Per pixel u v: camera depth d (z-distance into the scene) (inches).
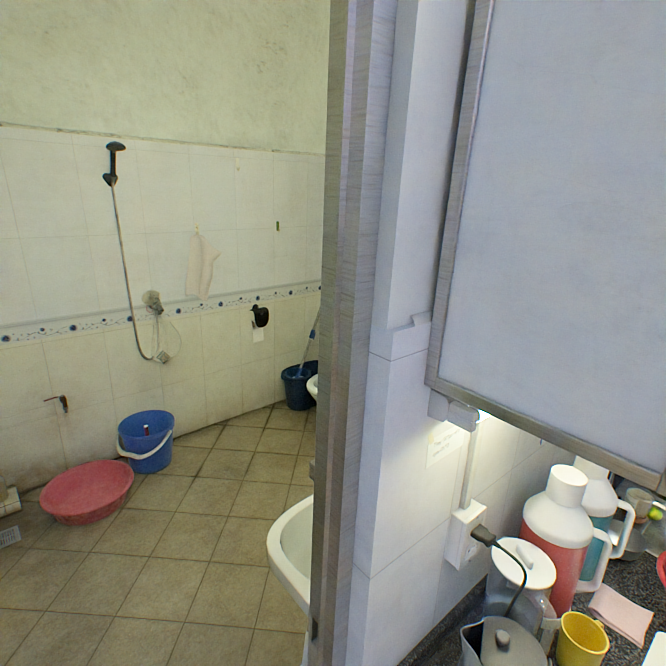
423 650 37.12
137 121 95.41
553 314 19.93
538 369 20.97
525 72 18.92
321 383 26.34
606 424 19.20
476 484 36.23
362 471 27.35
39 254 90.51
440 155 21.97
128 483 98.03
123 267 101.52
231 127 108.97
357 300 22.76
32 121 84.37
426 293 24.66
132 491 103.20
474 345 23.37
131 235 100.64
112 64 89.84
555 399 20.65
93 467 104.68
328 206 22.72
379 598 30.66
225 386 129.76
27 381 95.88
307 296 140.35
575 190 18.30
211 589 80.35
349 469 26.70
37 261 90.64
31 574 82.43
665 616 43.62
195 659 69.33
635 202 16.87
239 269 121.30
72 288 96.09
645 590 46.13
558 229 19.08
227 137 109.03
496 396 22.98
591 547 43.27
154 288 107.53
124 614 75.67
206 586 80.87
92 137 90.62
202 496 102.37
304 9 112.76
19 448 98.86
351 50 19.37
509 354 21.95
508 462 39.57
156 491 103.43
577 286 18.95
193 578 82.32
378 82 19.52
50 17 82.09
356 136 20.31
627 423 18.58
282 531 51.20
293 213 127.59
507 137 19.98
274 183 120.67
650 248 16.80
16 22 79.46
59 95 85.84
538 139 19.01
